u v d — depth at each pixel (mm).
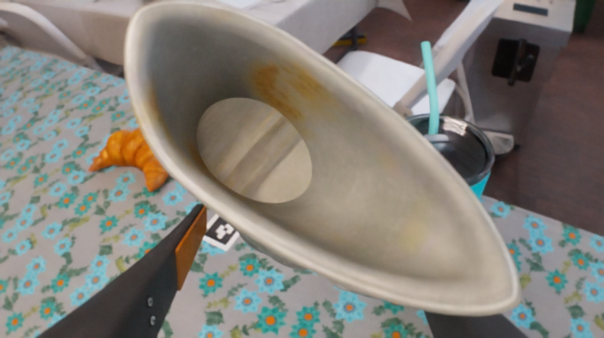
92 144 641
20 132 683
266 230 91
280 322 415
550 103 1931
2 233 512
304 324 412
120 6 1175
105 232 509
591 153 1657
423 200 97
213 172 131
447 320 113
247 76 125
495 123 1635
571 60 2239
